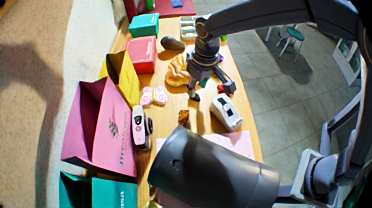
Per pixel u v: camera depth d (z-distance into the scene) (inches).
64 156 8.57
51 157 9.65
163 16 34.20
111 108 11.87
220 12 7.58
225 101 18.37
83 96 12.14
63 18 10.95
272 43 81.00
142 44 23.35
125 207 11.15
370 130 1.99
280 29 91.31
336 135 46.26
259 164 11.26
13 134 5.54
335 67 71.74
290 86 63.55
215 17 8.08
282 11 4.46
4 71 4.52
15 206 2.93
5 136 4.59
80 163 9.54
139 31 26.55
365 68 1.98
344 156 6.29
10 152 4.82
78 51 14.97
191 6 36.09
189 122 19.27
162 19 32.67
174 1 37.14
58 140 11.12
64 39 11.95
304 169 11.50
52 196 8.13
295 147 48.49
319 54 78.19
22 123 6.73
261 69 69.49
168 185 10.74
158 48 26.83
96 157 8.60
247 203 8.91
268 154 48.83
